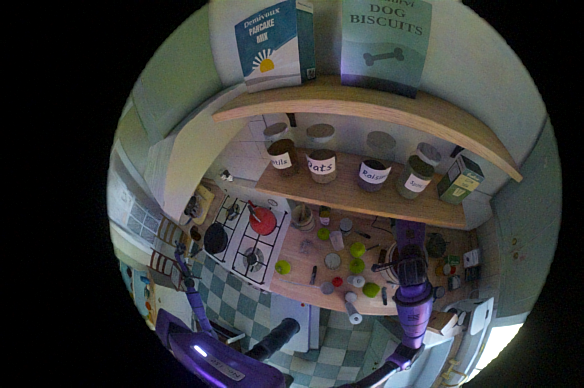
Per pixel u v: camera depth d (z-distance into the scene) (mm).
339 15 137
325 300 651
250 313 1129
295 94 187
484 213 582
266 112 195
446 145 374
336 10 123
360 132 444
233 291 1261
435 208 394
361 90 197
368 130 430
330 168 392
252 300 1241
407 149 448
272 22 92
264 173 477
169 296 503
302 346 800
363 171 371
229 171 839
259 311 1169
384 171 345
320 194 426
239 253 771
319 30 182
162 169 147
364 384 139
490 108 181
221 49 177
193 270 1276
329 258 639
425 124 158
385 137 314
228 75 281
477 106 209
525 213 175
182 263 525
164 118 134
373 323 1136
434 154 289
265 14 71
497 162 138
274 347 456
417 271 318
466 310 387
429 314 273
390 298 640
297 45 141
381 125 401
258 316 1125
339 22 157
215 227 851
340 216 948
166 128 157
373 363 571
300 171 478
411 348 260
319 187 440
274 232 907
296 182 451
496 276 360
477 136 150
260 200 932
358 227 903
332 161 375
